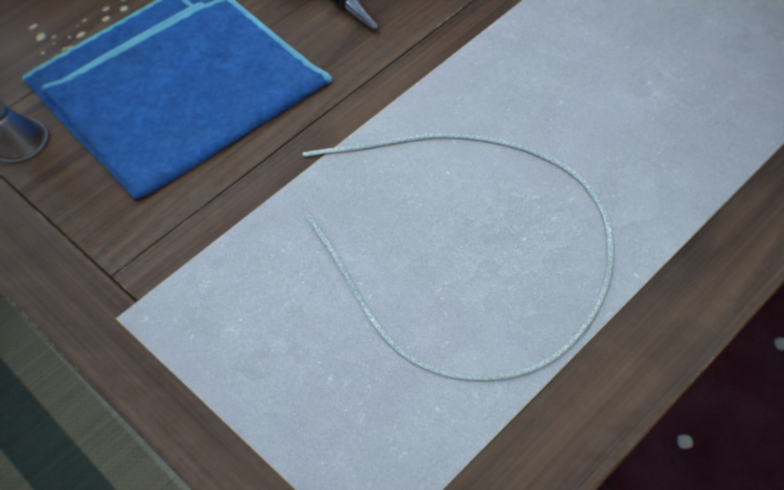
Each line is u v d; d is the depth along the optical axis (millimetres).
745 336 729
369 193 530
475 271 492
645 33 584
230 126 562
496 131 548
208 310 495
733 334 458
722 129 532
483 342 467
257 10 635
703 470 672
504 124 551
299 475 436
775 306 742
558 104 556
